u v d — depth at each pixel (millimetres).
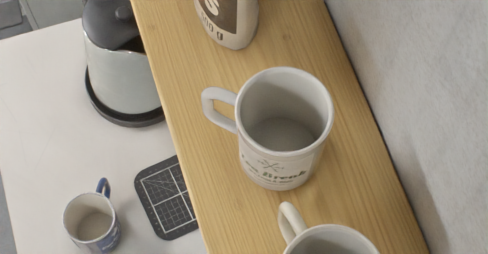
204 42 757
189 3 775
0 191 2204
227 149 711
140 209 1250
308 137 709
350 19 717
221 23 719
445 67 534
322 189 696
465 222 578
